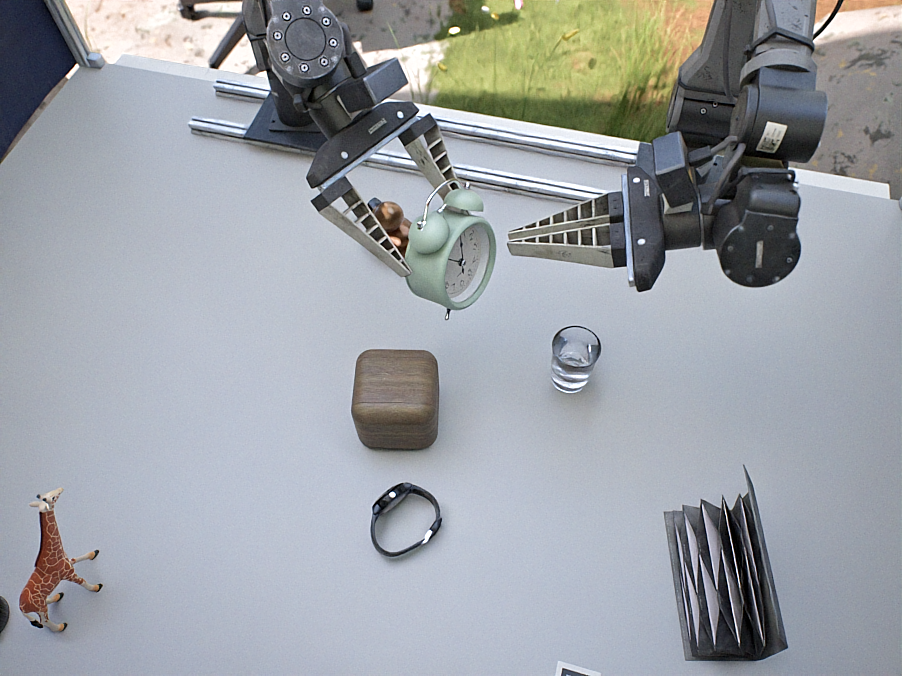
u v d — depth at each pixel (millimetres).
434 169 694
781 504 790
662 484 804
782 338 900
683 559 742
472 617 733
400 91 2302
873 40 1757
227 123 1085
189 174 1059
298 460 824
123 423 851
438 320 921
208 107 1133
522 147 1072
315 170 620
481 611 736
